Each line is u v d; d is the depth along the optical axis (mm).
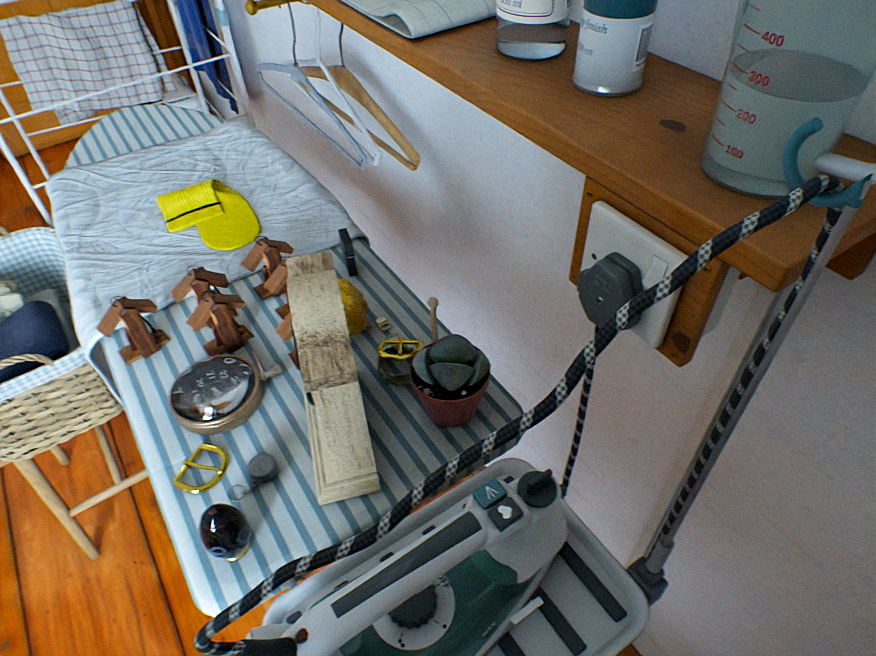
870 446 530
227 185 1001
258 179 1011
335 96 1230
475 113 830
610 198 432
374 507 589
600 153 426
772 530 680
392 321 768
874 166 331
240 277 832
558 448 1046
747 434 650
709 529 778
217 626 286
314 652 385
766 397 606
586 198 454
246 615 1346
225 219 926
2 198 2581
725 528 749
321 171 1515
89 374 1104
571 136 444
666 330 438
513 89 502
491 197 886
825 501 598
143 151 1087
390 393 686
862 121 426
